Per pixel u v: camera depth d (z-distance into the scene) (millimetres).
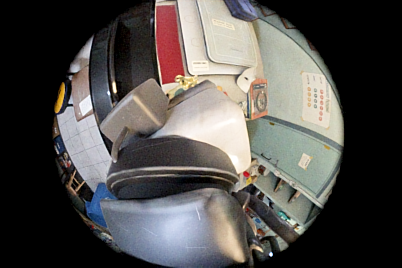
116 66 324
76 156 900
